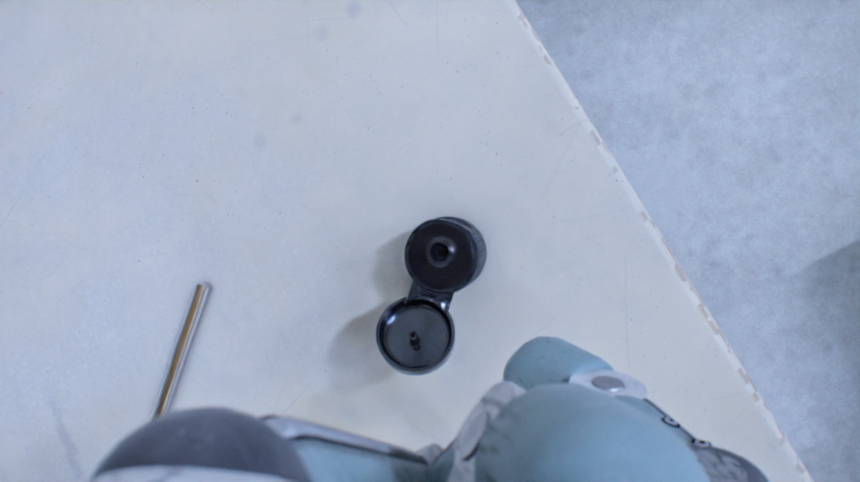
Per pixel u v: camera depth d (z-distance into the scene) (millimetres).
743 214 1009
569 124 242
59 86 296
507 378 157
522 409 70
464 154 252
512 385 82
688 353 235
